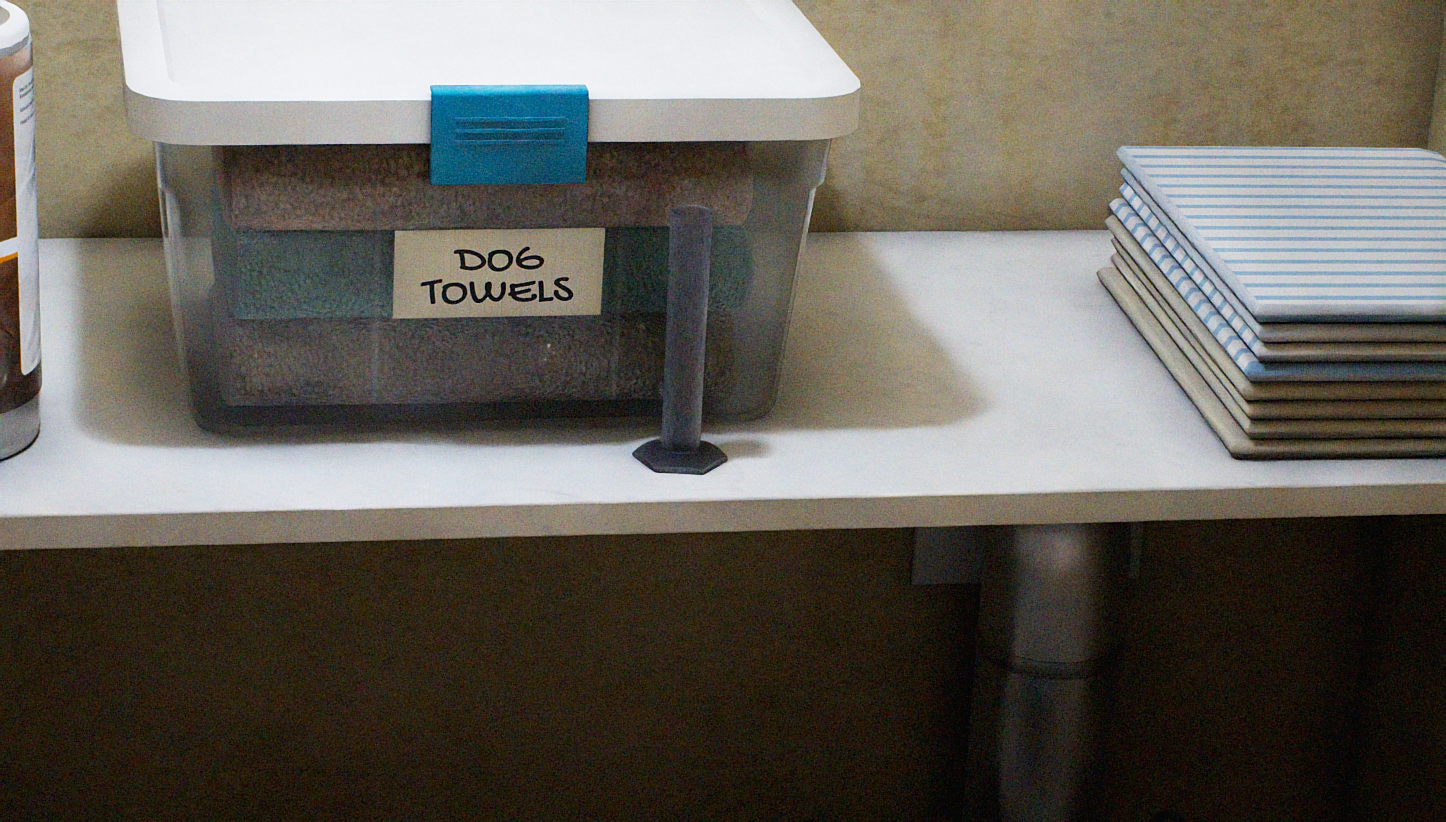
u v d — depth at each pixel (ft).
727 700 7.410
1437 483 5.875
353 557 7.119
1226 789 7.733
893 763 7.546
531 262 5.718
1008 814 7.247
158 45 5.714
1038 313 6.608
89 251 6.667
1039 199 7.101
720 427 5.938
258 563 7.085
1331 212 6.338
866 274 6.781
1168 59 7.037
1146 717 7.622
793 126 5.646
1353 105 7.153
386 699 7.257
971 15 6.921
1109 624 7.117
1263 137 7.142
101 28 6.602
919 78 6.951
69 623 7.057
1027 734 7.165
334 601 7.149
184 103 5.426
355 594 7.152
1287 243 6.143
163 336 6.230
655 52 5.889
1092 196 7.121
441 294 5.712
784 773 7.505
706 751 7.448
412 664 7.238
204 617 7.108
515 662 7.281
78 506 5.458
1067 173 7.091
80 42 6.605
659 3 6.221
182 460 5.666
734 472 5.742
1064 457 5.887
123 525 5.456
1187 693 7.618
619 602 7.273
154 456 5.676
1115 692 7.245
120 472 5.602
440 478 5.649
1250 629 7.586
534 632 7.262
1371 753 7.612
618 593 7.264
